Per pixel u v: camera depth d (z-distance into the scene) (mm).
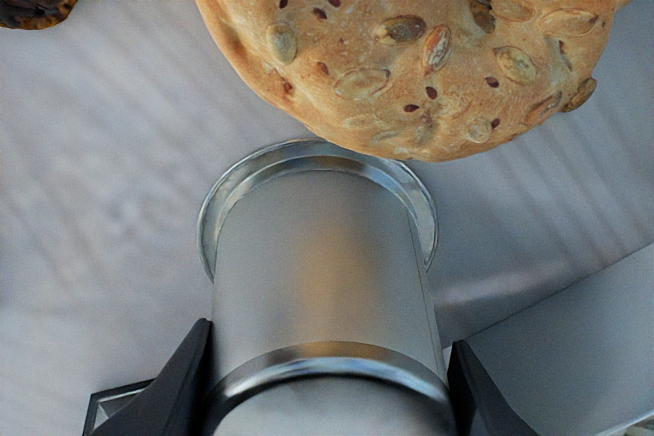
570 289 229
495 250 222
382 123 161
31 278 220
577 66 165
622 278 220
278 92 161
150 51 183
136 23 178
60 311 228
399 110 160
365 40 154
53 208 207
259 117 194
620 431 243
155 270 220
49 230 211
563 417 202
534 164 206
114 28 179
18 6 169
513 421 152
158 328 233
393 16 157
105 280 222
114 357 239
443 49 156
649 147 204
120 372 243
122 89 188
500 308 235
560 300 229
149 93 189
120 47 182
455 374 176
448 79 158
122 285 223
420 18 156
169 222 211
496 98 161
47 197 205
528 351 223
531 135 200
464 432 164
